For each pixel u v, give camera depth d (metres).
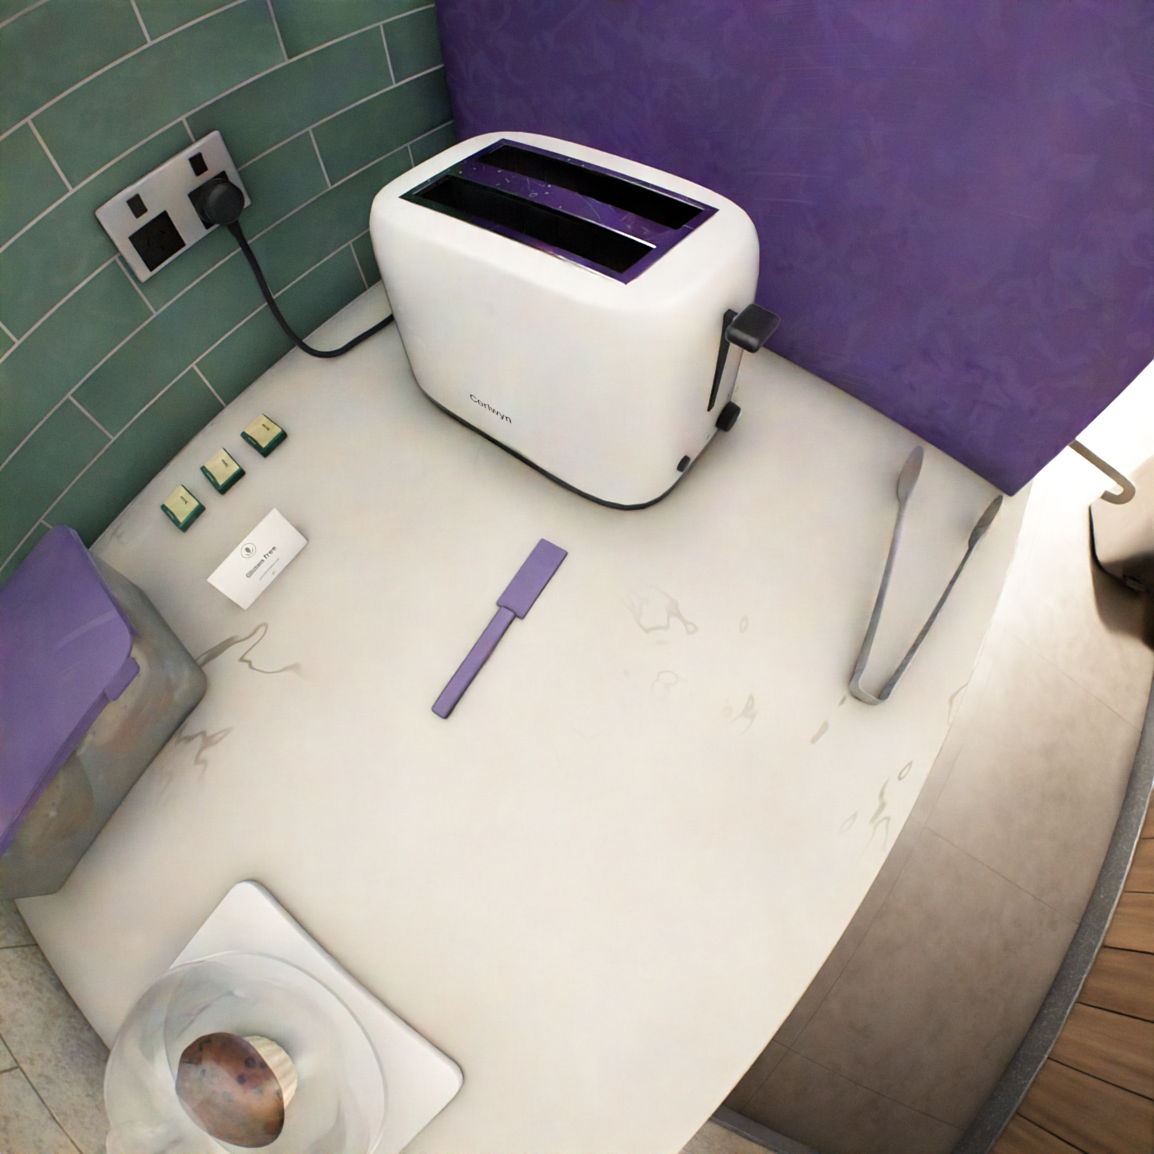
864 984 0.981
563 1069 0.268
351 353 0.512
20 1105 0.144
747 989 0.290
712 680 0.378
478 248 0.291
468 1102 0.255
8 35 0.147
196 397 0.451
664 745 0.359
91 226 0.280
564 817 0.339
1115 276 0.252
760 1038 0.275
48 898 0.285
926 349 0.398
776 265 0.430
